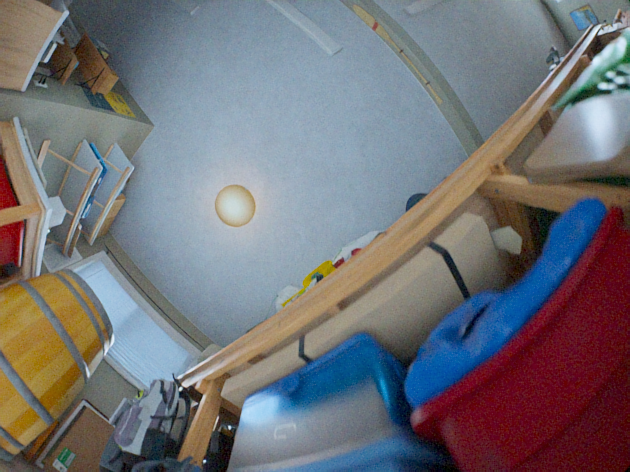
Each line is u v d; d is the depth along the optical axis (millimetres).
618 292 101
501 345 218
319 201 2181
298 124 1977
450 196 645
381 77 1829
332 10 1608
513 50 1558
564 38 1236
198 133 1982
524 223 578
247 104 1915
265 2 1568
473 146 1821
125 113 1500
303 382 537
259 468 335
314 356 628
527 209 717
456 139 1980
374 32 1676
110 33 1493
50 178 1076
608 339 87
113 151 1599
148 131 1908
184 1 1447
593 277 151
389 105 1911
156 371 1713
